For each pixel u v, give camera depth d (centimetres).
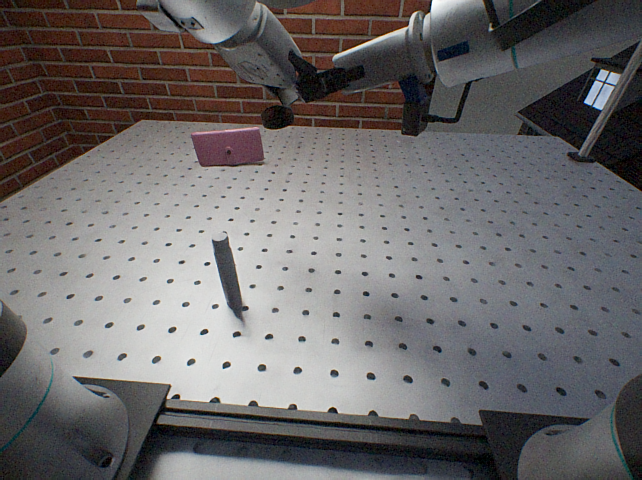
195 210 75.0
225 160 93.9
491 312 51.8
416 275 58.6
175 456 34.9
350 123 144.7
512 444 33.1
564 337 48.2
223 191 82.5
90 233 67.1
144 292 54.0
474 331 48.8
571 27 26.4
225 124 125.9
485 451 33.1
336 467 34.3
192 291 54.4
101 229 68.3
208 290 54.7
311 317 50.4
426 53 34.4
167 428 35.0
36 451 23.8
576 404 40.1
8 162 131.5
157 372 42.6
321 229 69.7
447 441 33.8
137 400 36.1
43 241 64.7
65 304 51.7
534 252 65.3
